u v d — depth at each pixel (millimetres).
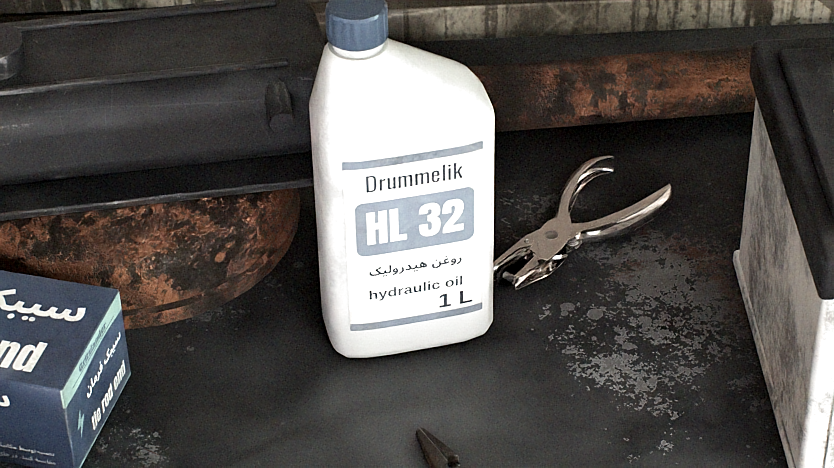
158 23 1350
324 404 1260
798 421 1184
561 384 1270
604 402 1257
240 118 1304
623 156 1446
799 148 1160
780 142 1177
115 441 1239
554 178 1428
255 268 1340
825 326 1118
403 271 1245
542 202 1408
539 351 1293
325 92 1177
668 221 1390
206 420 1251
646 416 1247
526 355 1290
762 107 1223
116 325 1244
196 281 1312
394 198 1209
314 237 1383
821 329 1122
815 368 1140
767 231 1246
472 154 1203
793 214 1152
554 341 1300
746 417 1245
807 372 1154
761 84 1223
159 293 1306
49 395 1178
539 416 1249
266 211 1335
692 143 1456
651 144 1456
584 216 1395
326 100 1176
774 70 1219
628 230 1373
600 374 1276
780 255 1211
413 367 1284
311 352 1296
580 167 1415
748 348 1292
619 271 1351
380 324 1268
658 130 1468
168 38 1337
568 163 1441
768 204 1239
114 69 1311
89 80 1297
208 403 1262
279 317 1322
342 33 1151
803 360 1163
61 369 1185
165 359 1293
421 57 1193
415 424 1245
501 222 1392
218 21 1351
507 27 1597
